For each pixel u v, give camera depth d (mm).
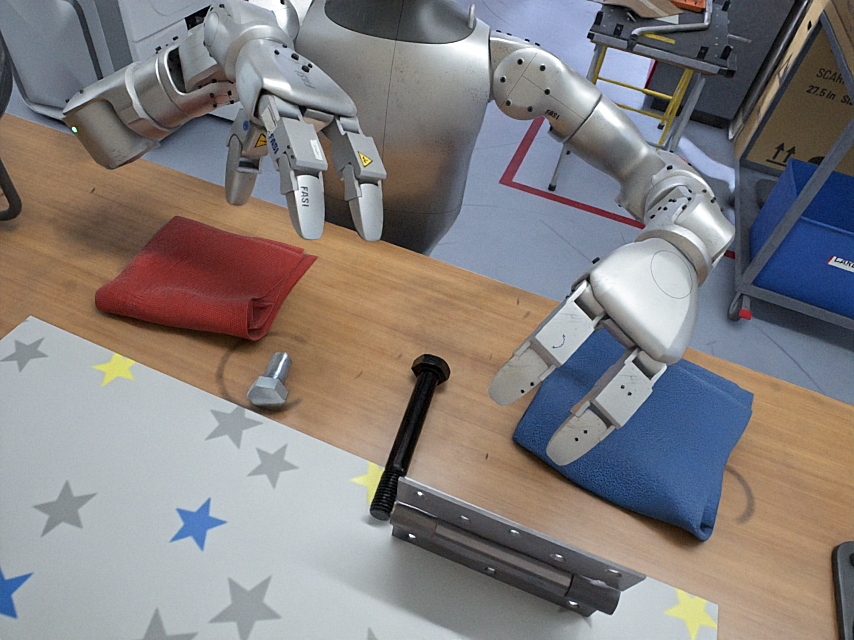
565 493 458
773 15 2553
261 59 390
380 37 538
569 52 3466
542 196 2367
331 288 585
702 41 2051
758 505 469
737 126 2872
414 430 457
